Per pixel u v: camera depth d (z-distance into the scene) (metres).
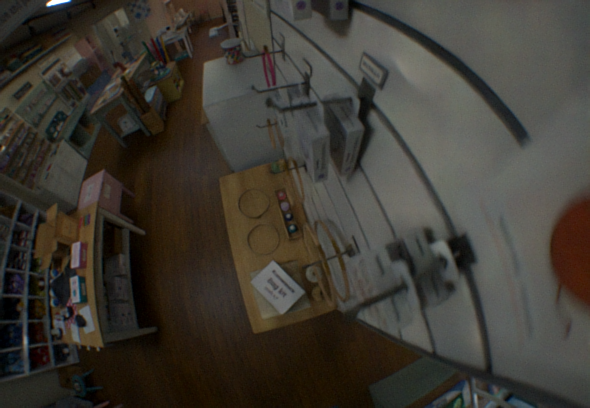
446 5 0.058
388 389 1.068
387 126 0.193
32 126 1.133
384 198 0.241
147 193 2.051
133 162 2.268
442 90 0.105
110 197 1.551
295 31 0.318
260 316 0.845
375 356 1.362
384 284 0.140
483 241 0.051
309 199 0.752
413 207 0.187
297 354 1.404
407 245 0.154
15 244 0.806
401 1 0.088
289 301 0.798
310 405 1.180
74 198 1.971
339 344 1.431
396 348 1.375
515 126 0.064
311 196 0.699
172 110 2.679
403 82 0.140
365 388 1.229
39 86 1.112
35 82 1.015
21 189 1.015
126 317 1.188
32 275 0.935
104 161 2.331
